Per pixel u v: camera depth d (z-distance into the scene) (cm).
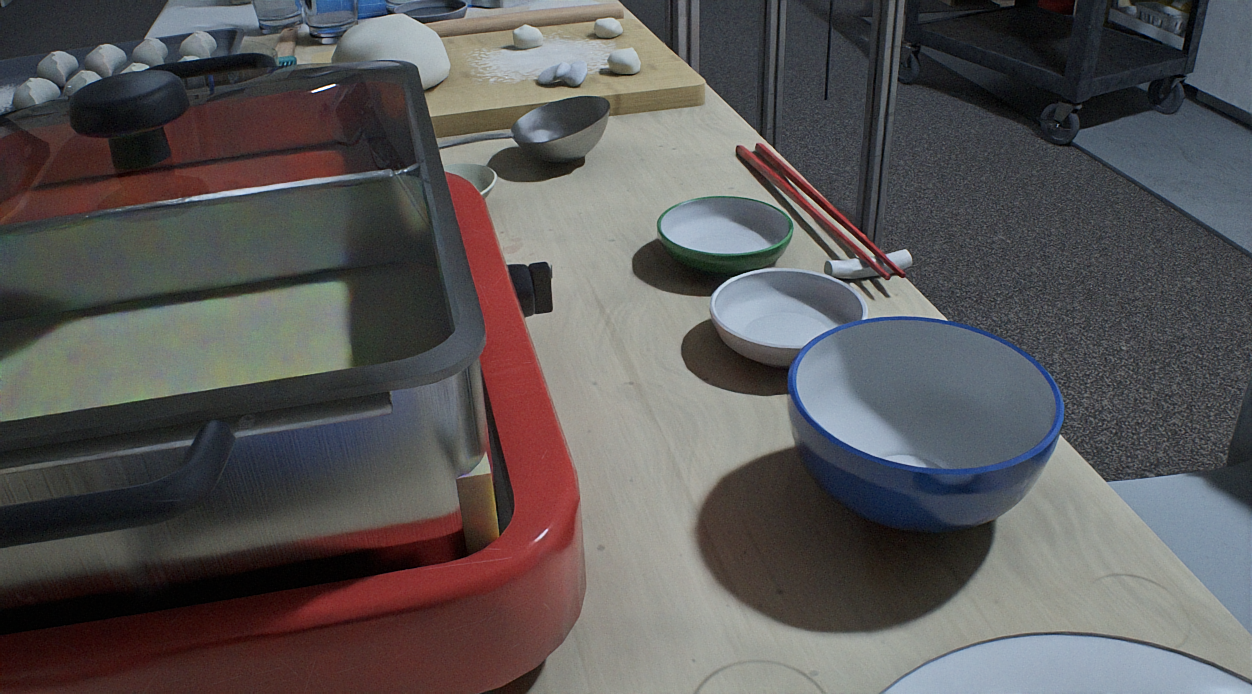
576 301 61.2
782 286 59.2
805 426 41.0
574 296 61.7
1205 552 83.2
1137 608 39.1
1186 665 34.5
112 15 443.1
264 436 29.4
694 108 89.4
